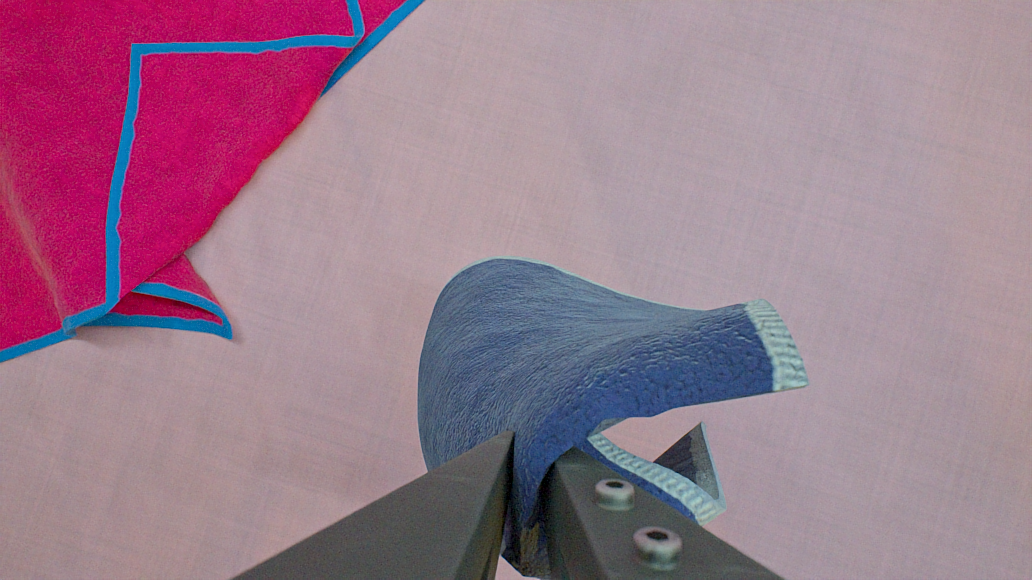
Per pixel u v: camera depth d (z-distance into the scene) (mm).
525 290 195
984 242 306
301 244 315
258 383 310
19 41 322
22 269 314
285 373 310
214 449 308
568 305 181
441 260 312
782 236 308
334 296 312
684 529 64
